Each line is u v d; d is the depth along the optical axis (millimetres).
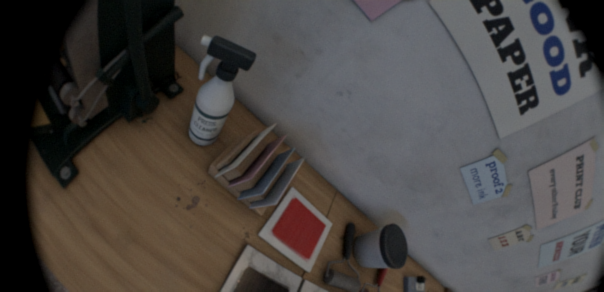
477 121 313
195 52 403
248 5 294
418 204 527
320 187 555
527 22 152
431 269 777
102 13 94
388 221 627
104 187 217
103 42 127
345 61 334
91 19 85
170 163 317
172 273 255
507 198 394
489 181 384
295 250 421
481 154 354
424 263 755
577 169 240
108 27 117
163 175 301
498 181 373
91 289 147
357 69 338
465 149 364
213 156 384
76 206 170
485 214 458
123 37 153
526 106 243
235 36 351
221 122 331
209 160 375
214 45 205
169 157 319
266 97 448
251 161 346
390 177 495
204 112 289
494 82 249
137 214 248
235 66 243
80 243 159
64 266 124
